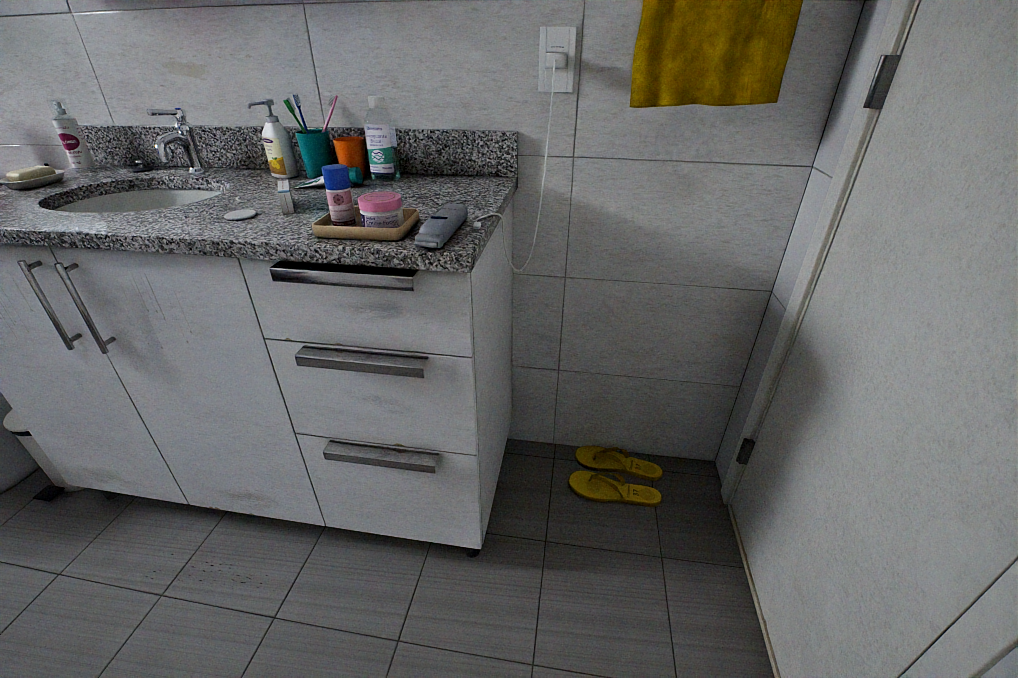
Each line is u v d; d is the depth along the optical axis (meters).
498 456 1.269
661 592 1.127
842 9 0.856
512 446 1.544
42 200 0.963
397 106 1.072
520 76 1.001
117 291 0.864
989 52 0.567
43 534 1.249
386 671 0.981
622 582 1.149
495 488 1.264
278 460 1.054
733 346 1.262
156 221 0.827
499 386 1.175
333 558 1.201
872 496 0.726
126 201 1.129
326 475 1.054
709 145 1.014
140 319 0.892
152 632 1.040
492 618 1.075
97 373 0.997
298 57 1.049
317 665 0.989
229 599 1.107
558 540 1.248
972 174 0.583
